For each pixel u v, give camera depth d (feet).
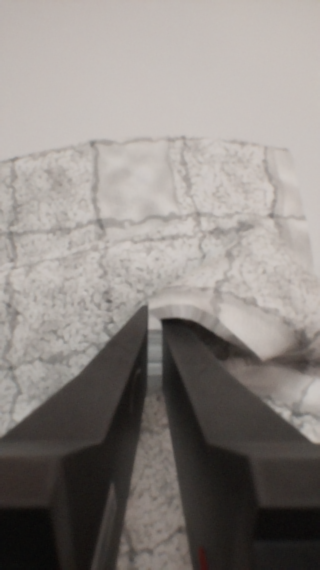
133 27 0.811
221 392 0.278
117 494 0.290
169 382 0.348
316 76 0.748
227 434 0.241
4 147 0.699
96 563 0.240
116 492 0.286
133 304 0.442
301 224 0.523
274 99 0.728
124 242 0.451
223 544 0.216
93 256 0.451
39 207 0.507
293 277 0.406
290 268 0.412
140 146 0.511
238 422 0.251
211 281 0.390
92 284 0.441
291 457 0.168
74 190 0.505
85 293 0.441
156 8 0.832
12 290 0.448
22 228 0.506
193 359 0.316
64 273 0.451
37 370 0.444
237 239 0.434
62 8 0.839
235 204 0.505
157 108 0.726
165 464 0.440
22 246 0.503
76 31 0.810
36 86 0.754
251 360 0.433
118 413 0.272
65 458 0.174
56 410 0.260
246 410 0.261
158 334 0.373
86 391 0.278
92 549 0.233
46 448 0.196
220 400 0.270
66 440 0.236
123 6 0.837
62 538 0.172
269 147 0.545
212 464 0.227
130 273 0.441
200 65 0.765
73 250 0.468
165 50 0.783
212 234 0.454
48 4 0.845
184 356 0.320
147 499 0.424
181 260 0.450
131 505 0.421
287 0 0.833
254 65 0.762
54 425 0.247
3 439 0.236
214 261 0.409
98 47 0.791
